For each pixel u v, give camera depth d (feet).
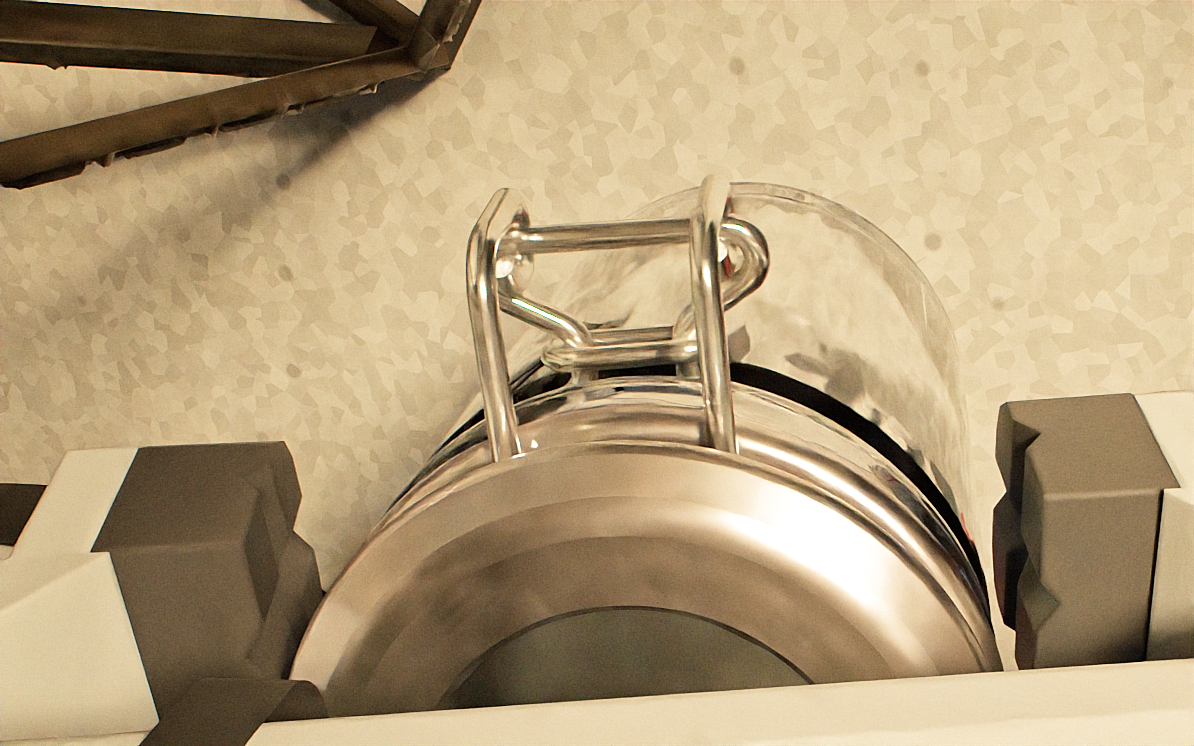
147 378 0.870
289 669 0.392
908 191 0.742
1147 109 0.705
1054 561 0.390
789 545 0.346
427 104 0.773
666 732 0.259
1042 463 0.391
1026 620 0.410
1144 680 0.274
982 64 0.712
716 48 0.733
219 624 0.369
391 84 0.773
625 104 0.753
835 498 0.350
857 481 0.371
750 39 0.728
